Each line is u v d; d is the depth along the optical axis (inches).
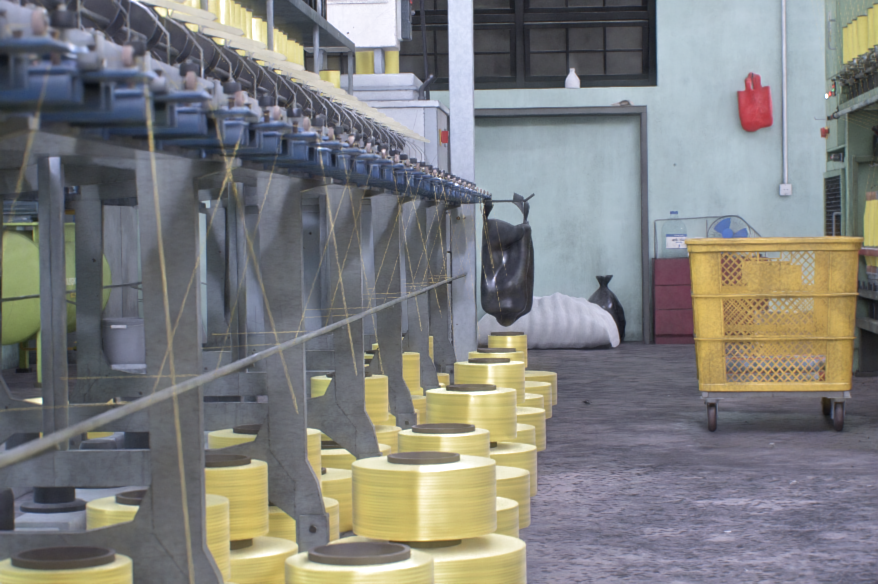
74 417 192.00
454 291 314.70
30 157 150.33
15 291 386.59
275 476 149.60
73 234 421.20
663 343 506.36
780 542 187.58
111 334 449.27
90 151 108.62
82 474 150.49
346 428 190.43
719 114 520.78
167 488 108.54
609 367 425.23
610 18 525.15
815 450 263.50
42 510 200.91
